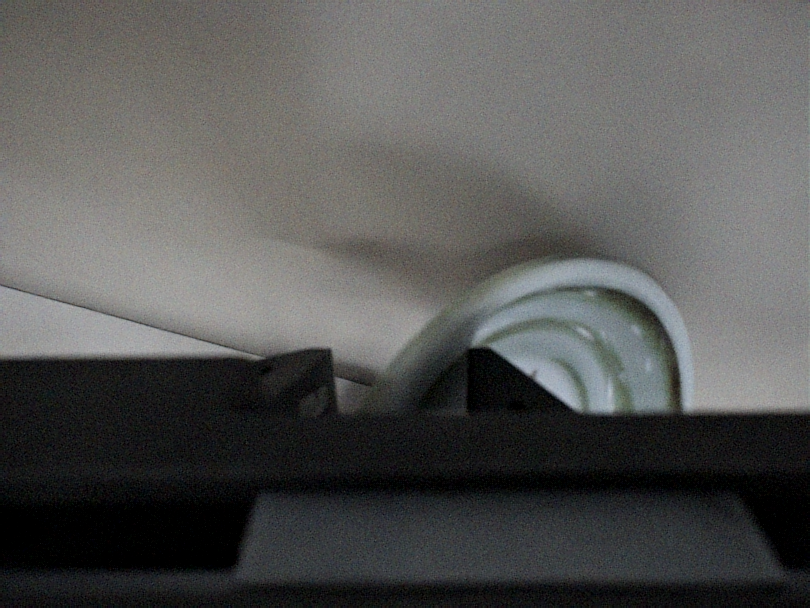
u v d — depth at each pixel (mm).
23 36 118
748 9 75
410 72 99
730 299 138
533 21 84
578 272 98
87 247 223
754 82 84
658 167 105
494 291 90
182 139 137
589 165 109
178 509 54
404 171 126
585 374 130
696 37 80
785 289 128
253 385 58
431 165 121
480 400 91
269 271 197
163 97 124
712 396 195
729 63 82
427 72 98
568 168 111
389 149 120
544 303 111
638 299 112
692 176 104
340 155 126
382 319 211
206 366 58
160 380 56
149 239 199
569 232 130
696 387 192
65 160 163
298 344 268
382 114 111
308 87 110
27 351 300
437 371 106
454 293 175
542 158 110
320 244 168
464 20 87
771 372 167
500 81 96
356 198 141
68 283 277
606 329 124
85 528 54
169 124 133
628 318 120
